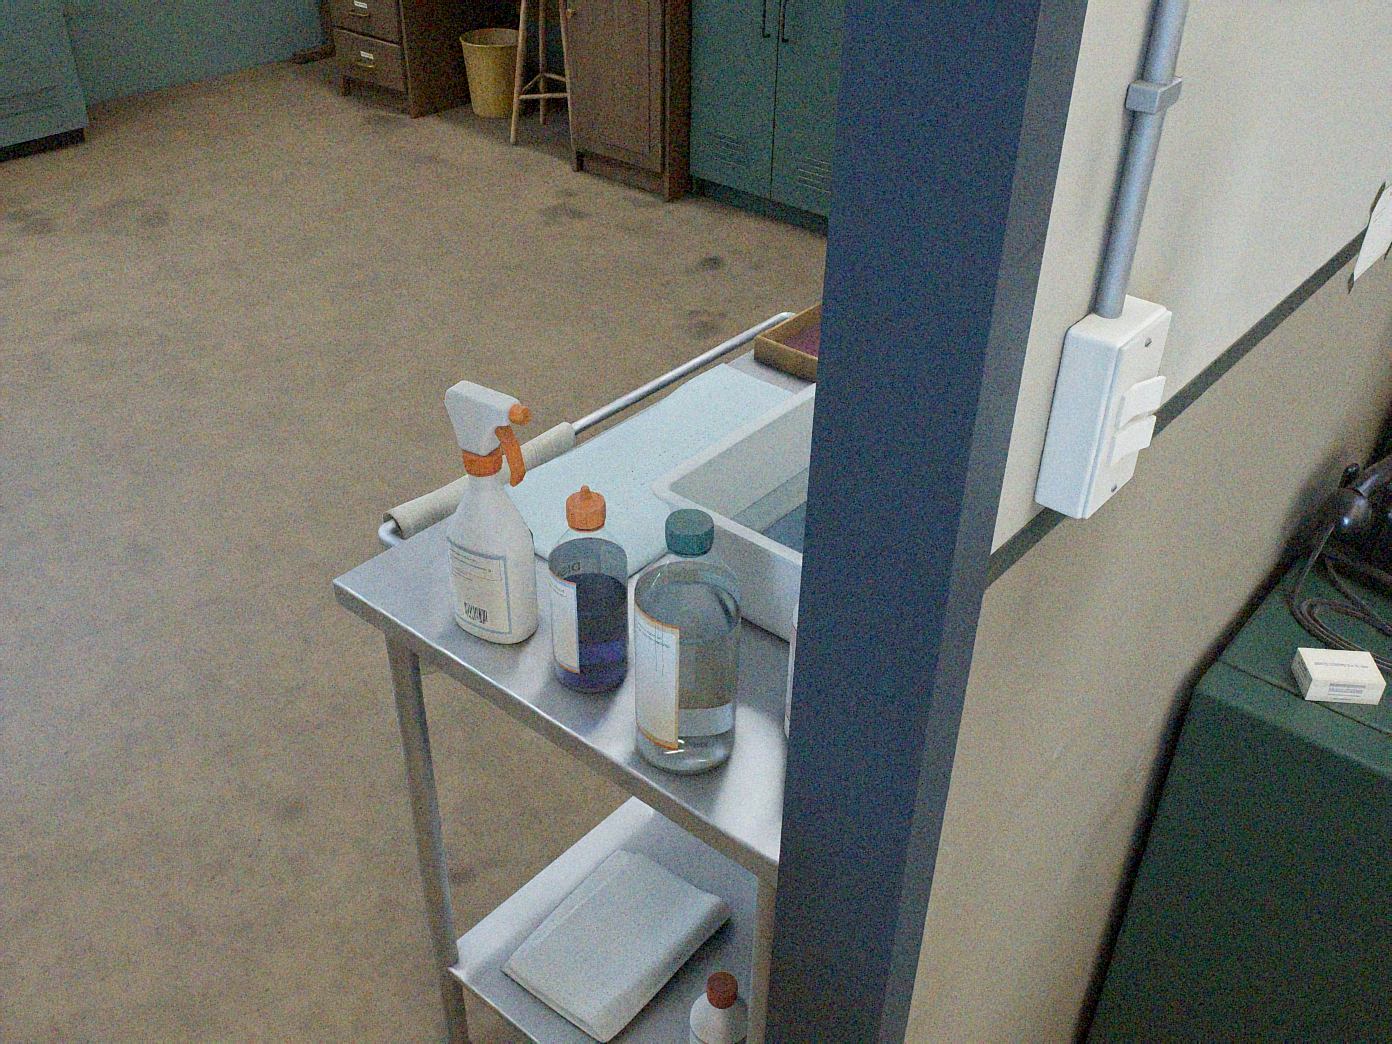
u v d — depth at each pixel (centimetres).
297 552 278.8
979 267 65.6
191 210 437.8
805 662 87.1
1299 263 110.8
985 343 67.2
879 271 69.6
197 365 347.5
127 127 507.4
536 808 219.8
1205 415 105.6
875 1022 99.7
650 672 107.9
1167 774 153.1
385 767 227.1
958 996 115.4
